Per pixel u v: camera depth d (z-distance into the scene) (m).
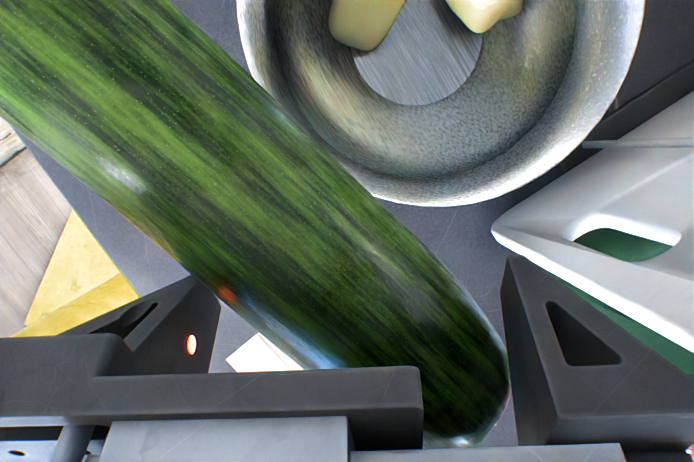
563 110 0.264
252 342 0.352
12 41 0.084
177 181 0.095
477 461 0.073
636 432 0.097
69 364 0.084
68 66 0.087
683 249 0.173
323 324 0.109
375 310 0.111
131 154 0.093
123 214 0.104
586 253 0.213
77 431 0.080
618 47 0.240
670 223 0.193
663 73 0.322
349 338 0.111
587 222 0.251
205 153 0.095
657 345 0.193
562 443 0.102
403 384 0.074
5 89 0.088
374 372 0.076
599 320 0.107
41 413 0.078
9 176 1.219
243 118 0.100
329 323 0.109
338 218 0.107
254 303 0.108
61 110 0.089
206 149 0.095
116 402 0.078
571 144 0.241
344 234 0.108
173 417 0.076
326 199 0.107
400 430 0.078
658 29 0.316
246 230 0.100
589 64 0.257
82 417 0.077
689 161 0.231
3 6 0.082
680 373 0.096
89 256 1.246
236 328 0.351
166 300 0.117
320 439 0.072
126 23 0.090
